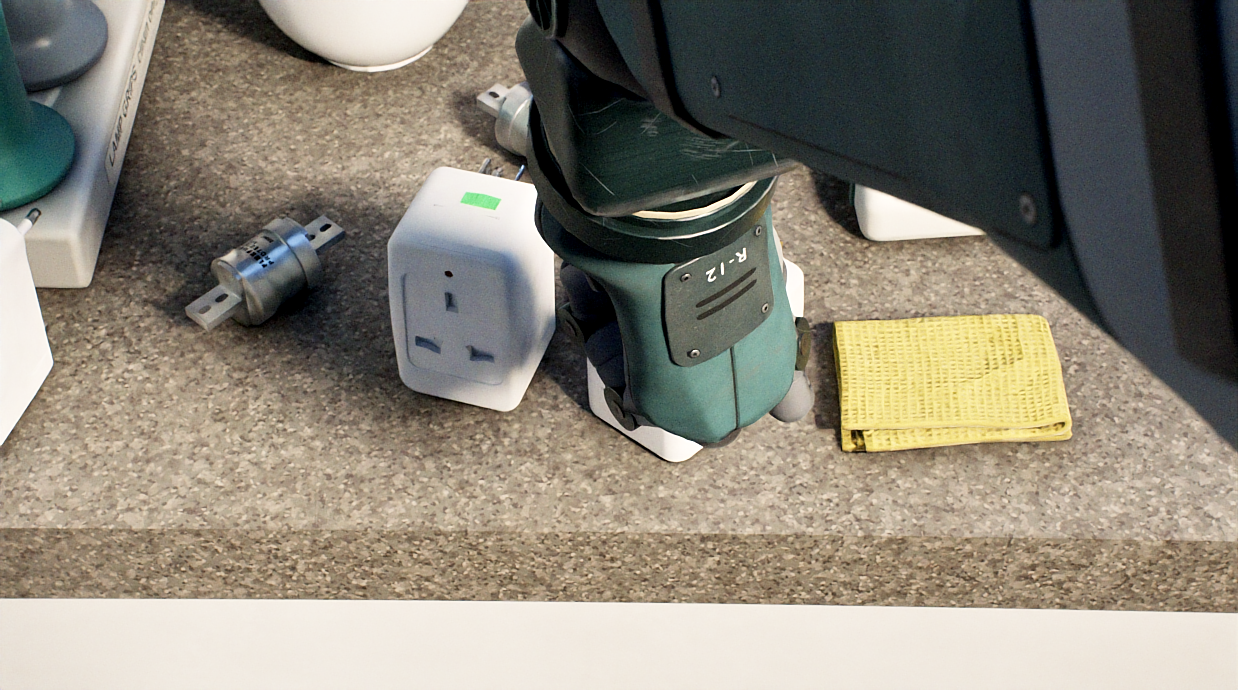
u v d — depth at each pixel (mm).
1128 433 805
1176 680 832
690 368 623
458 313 787
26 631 830
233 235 883
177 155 915
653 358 623
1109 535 774
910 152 321
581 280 686
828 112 352
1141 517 780
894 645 823
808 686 843
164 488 796
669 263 577
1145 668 828
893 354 819
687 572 794
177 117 931
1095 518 779
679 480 794
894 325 828
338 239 860
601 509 786
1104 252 264
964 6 281
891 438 794
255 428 814
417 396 823
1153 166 245
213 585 806
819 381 825
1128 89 249
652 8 430
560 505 787
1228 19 227
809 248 872
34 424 817
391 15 900
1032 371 811
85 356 840
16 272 789
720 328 617
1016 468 795
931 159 309
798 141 373
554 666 838
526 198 786
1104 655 823
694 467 798
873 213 858
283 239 840
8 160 847
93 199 865
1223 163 233
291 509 788
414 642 830
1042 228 276
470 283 774
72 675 850
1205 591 792
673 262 577
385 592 807
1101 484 790
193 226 887
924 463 797
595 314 696
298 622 823
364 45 914
